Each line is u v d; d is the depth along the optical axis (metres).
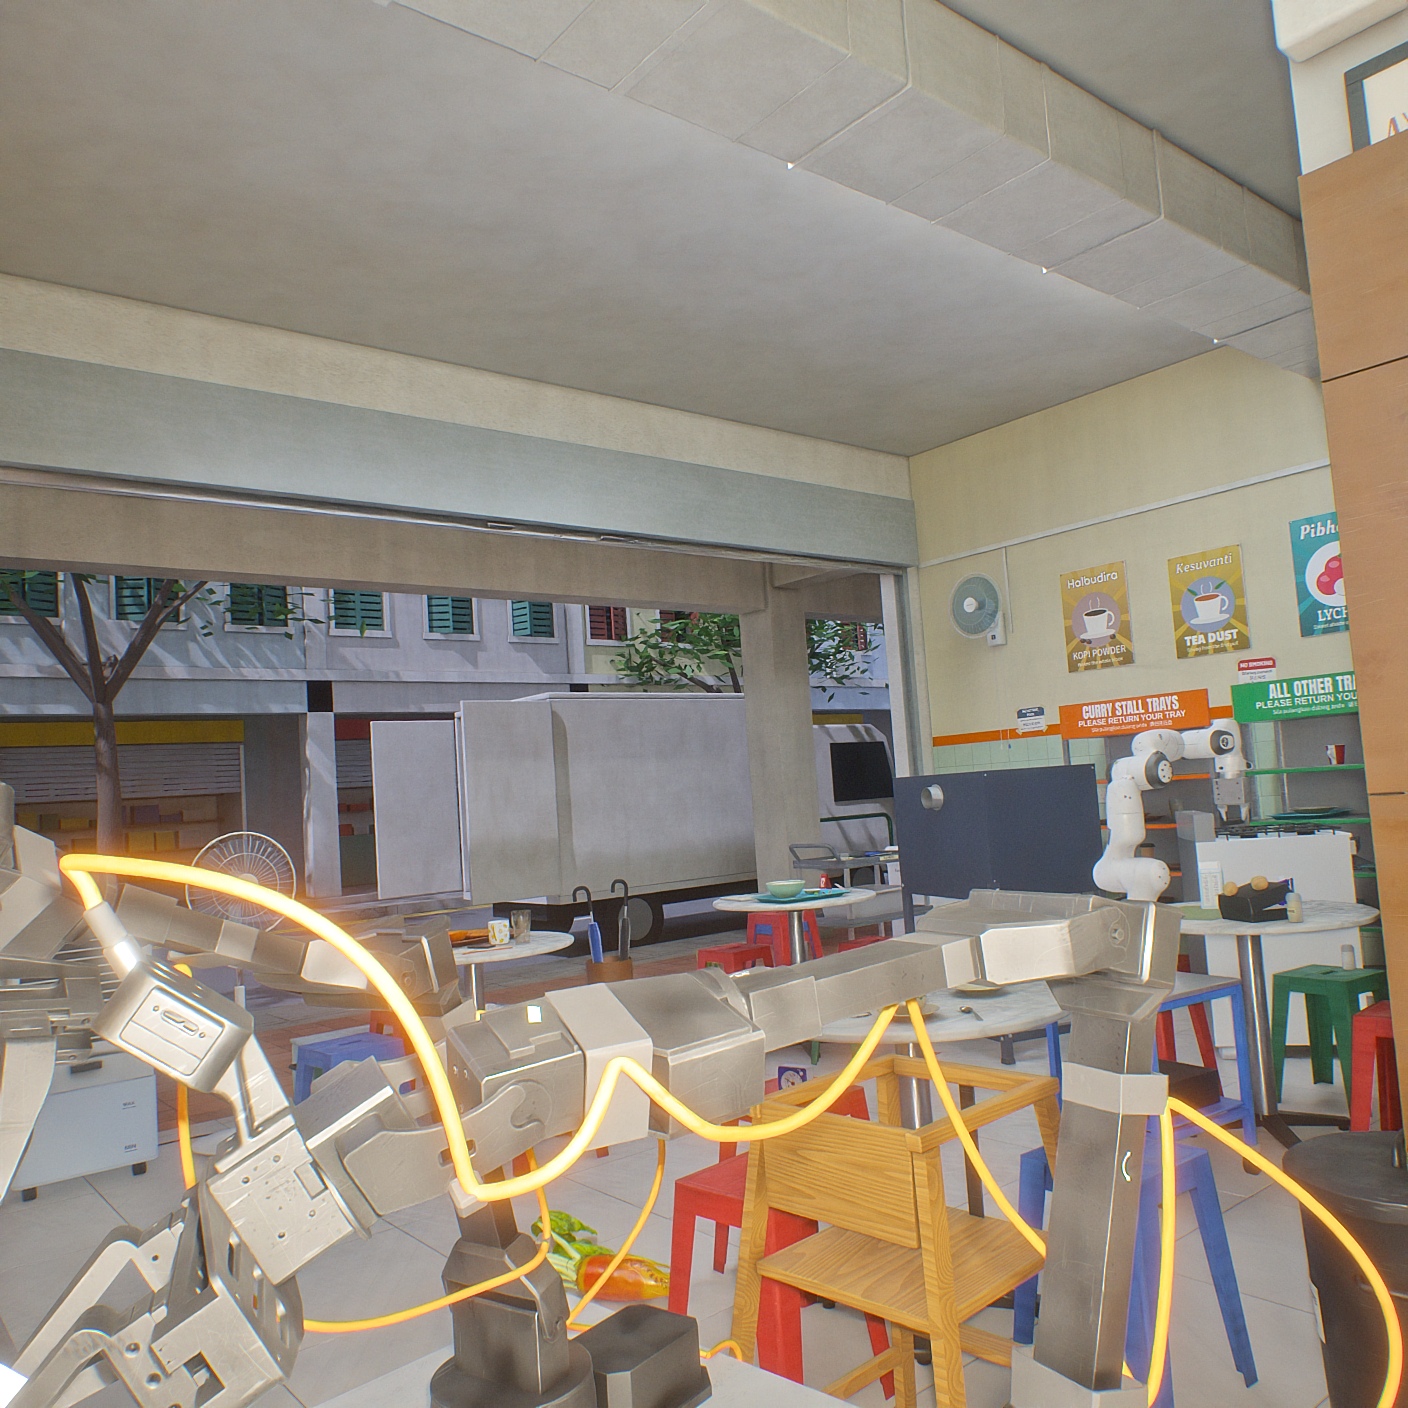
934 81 3.355
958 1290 1.677
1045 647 7.376
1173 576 6.685
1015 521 7.549
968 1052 5.268
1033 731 7.449
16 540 6.147
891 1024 2.479
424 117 3.826
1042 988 2.771
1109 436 7.014
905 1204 1.626
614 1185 3.772
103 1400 2.545
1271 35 3.687
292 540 7.111
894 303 5.580
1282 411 6.205
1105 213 4.113
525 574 8.158
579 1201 3.640
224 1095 0.404
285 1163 0.409
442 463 5.640
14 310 4.681
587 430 6.465
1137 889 3.491
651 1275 2.850
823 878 5.824
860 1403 2.328
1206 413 6.537
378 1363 2.640
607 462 6.284
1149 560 6.814
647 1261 2.893
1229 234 4.513
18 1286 3.234
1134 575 6.890
